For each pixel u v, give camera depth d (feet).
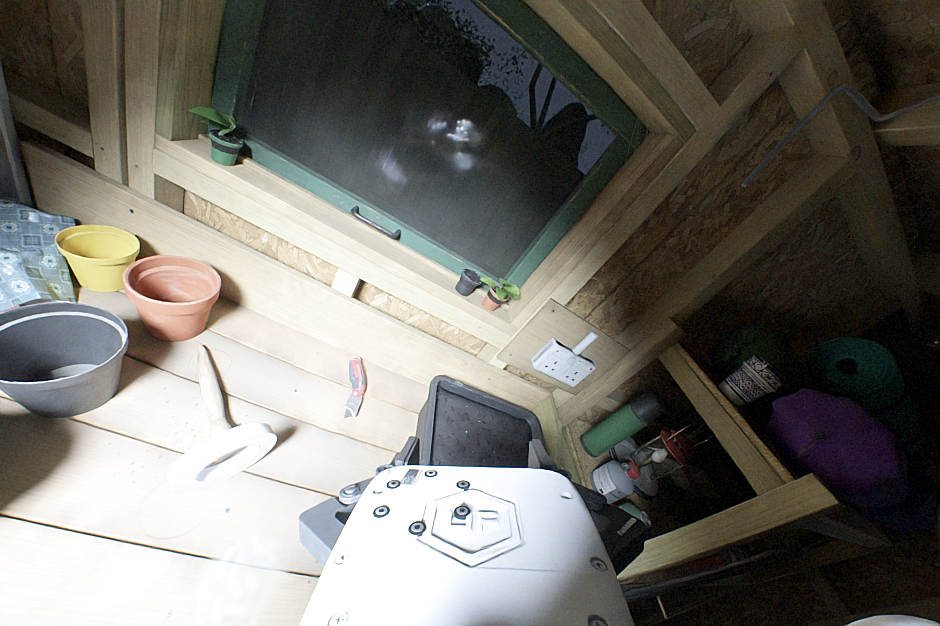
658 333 2.201
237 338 1.756
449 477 0.414
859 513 1.988
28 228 1.305
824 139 1.544
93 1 1.009
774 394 1.779
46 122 1.250
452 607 0.212
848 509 1.732
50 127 1.264
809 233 2.047
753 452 1.448
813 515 1.084
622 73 1.303
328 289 1.912
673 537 1.480
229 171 1.493
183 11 1.079
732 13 1.290
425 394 2.407
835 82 1.273
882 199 1.646
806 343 2.678
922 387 2.498
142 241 1.611
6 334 0.895
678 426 3.459
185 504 1.089
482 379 2.448
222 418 1.338
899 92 1.387
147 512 1.002
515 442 2.181
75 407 1.012
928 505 1.553
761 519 1.207
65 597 0.753
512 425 2.306
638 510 1.959
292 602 1.073
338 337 2.132
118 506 0.963
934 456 2.264
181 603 0.896
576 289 2.026
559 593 0.228
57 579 0.766
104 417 1.107
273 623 0.997
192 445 1.244
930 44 1.161
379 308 2.360
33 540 0.785
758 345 1.890
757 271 2.251
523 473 0.432
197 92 1.361
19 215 1.282
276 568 1.125
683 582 1.296
